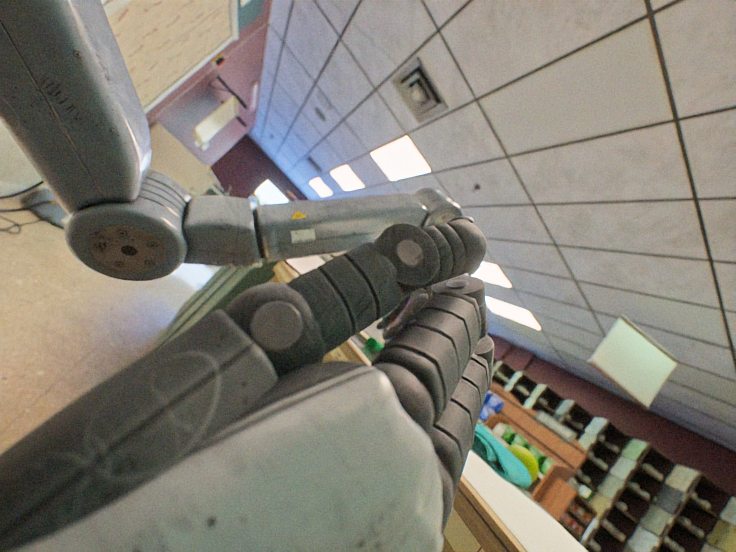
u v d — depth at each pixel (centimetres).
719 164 173.6
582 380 577.2
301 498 5.3
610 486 400.3
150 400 5.8
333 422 6.1
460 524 17.6
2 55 21.7
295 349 7.6
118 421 5.5
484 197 355.3
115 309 169.4
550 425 353.1
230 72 315.2
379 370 8.0
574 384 581.5
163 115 276.6
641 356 296.3
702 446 421.8
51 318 128.6
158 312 204.2
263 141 921.1
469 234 11.4
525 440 345.4
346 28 299.5
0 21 20.6
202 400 6.0
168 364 6.4
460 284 12.5
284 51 418.7
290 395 6.7
